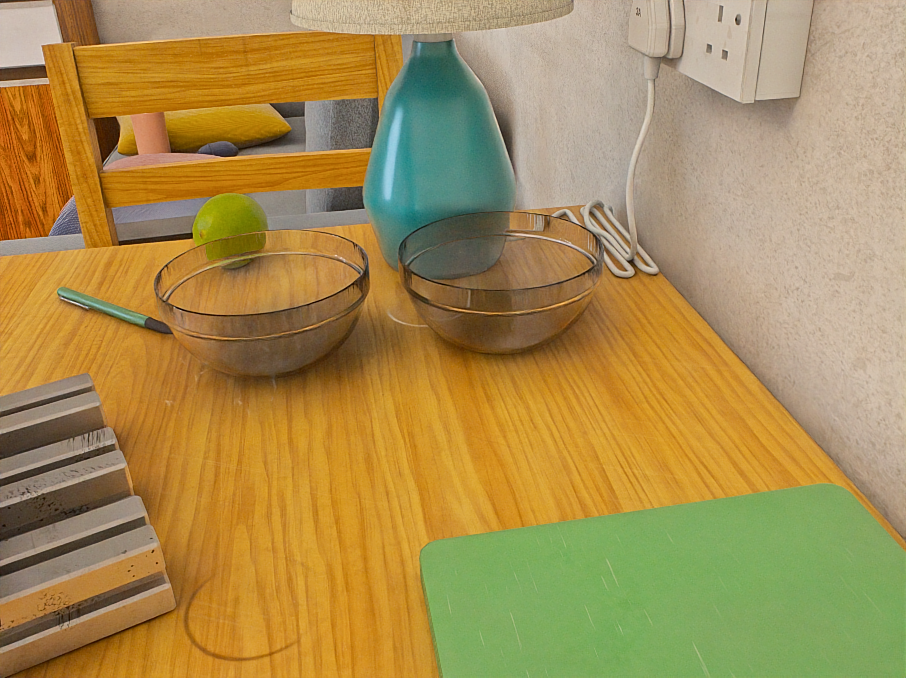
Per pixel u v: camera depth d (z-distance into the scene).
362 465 0.471
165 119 2.051
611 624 0.345
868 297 0.449
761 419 0.496
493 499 0.441
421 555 0.385
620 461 0.465
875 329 0.446
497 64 1.352
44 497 0.396
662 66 0.692
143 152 1.956
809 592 0.356
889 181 0.421
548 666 0.328
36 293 0.691
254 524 0.430
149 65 0.982
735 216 0.592
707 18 0.518
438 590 0.365
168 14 2.469
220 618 0.375
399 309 0.641
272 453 0.484
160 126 1.943
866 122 0.435
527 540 0.391
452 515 0.431
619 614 0.350
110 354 0.595
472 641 0.340
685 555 0.379
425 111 0.628
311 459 0.477
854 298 0.461
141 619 0.371
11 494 0.392
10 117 2.161
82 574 0.347
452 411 0.515
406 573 0.396
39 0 2.083
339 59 1.009
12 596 0.335
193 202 1.483
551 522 0.424
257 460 0.478
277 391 0.543
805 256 0.507
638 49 0.575
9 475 0.408
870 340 0.451
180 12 2.472
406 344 0.592
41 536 0.366
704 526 0.395
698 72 0.539
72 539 0.365
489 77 1.430
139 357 0.589
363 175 1.064
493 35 1.360
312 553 0.410
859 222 0.450
